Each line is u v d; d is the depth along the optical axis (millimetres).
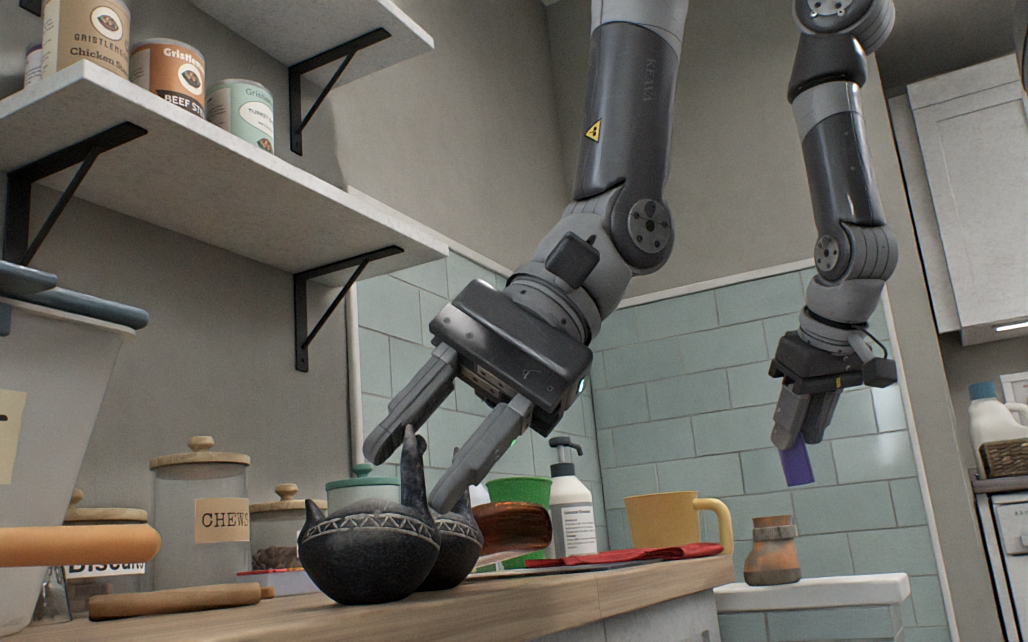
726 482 1961
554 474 1195
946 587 1712
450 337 530
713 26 2196
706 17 2210
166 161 878
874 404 1843
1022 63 694
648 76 585
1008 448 2081
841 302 866
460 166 1780
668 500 1063
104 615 561
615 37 593
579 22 2394
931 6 2621
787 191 2027
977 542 1714
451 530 589
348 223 1075
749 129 2100
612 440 2111
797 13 914
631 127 580
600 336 2178
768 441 1933
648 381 2096
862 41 907
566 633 622
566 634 622
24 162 855
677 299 2098
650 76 586
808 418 977
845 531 1825
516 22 2226
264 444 1121
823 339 892
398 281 1466
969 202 2593
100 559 360
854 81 904
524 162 2090
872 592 913
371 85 1531
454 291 1633
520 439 1758
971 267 2558
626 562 838
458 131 1804
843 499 1837
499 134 1989
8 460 459
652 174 580
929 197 2661
